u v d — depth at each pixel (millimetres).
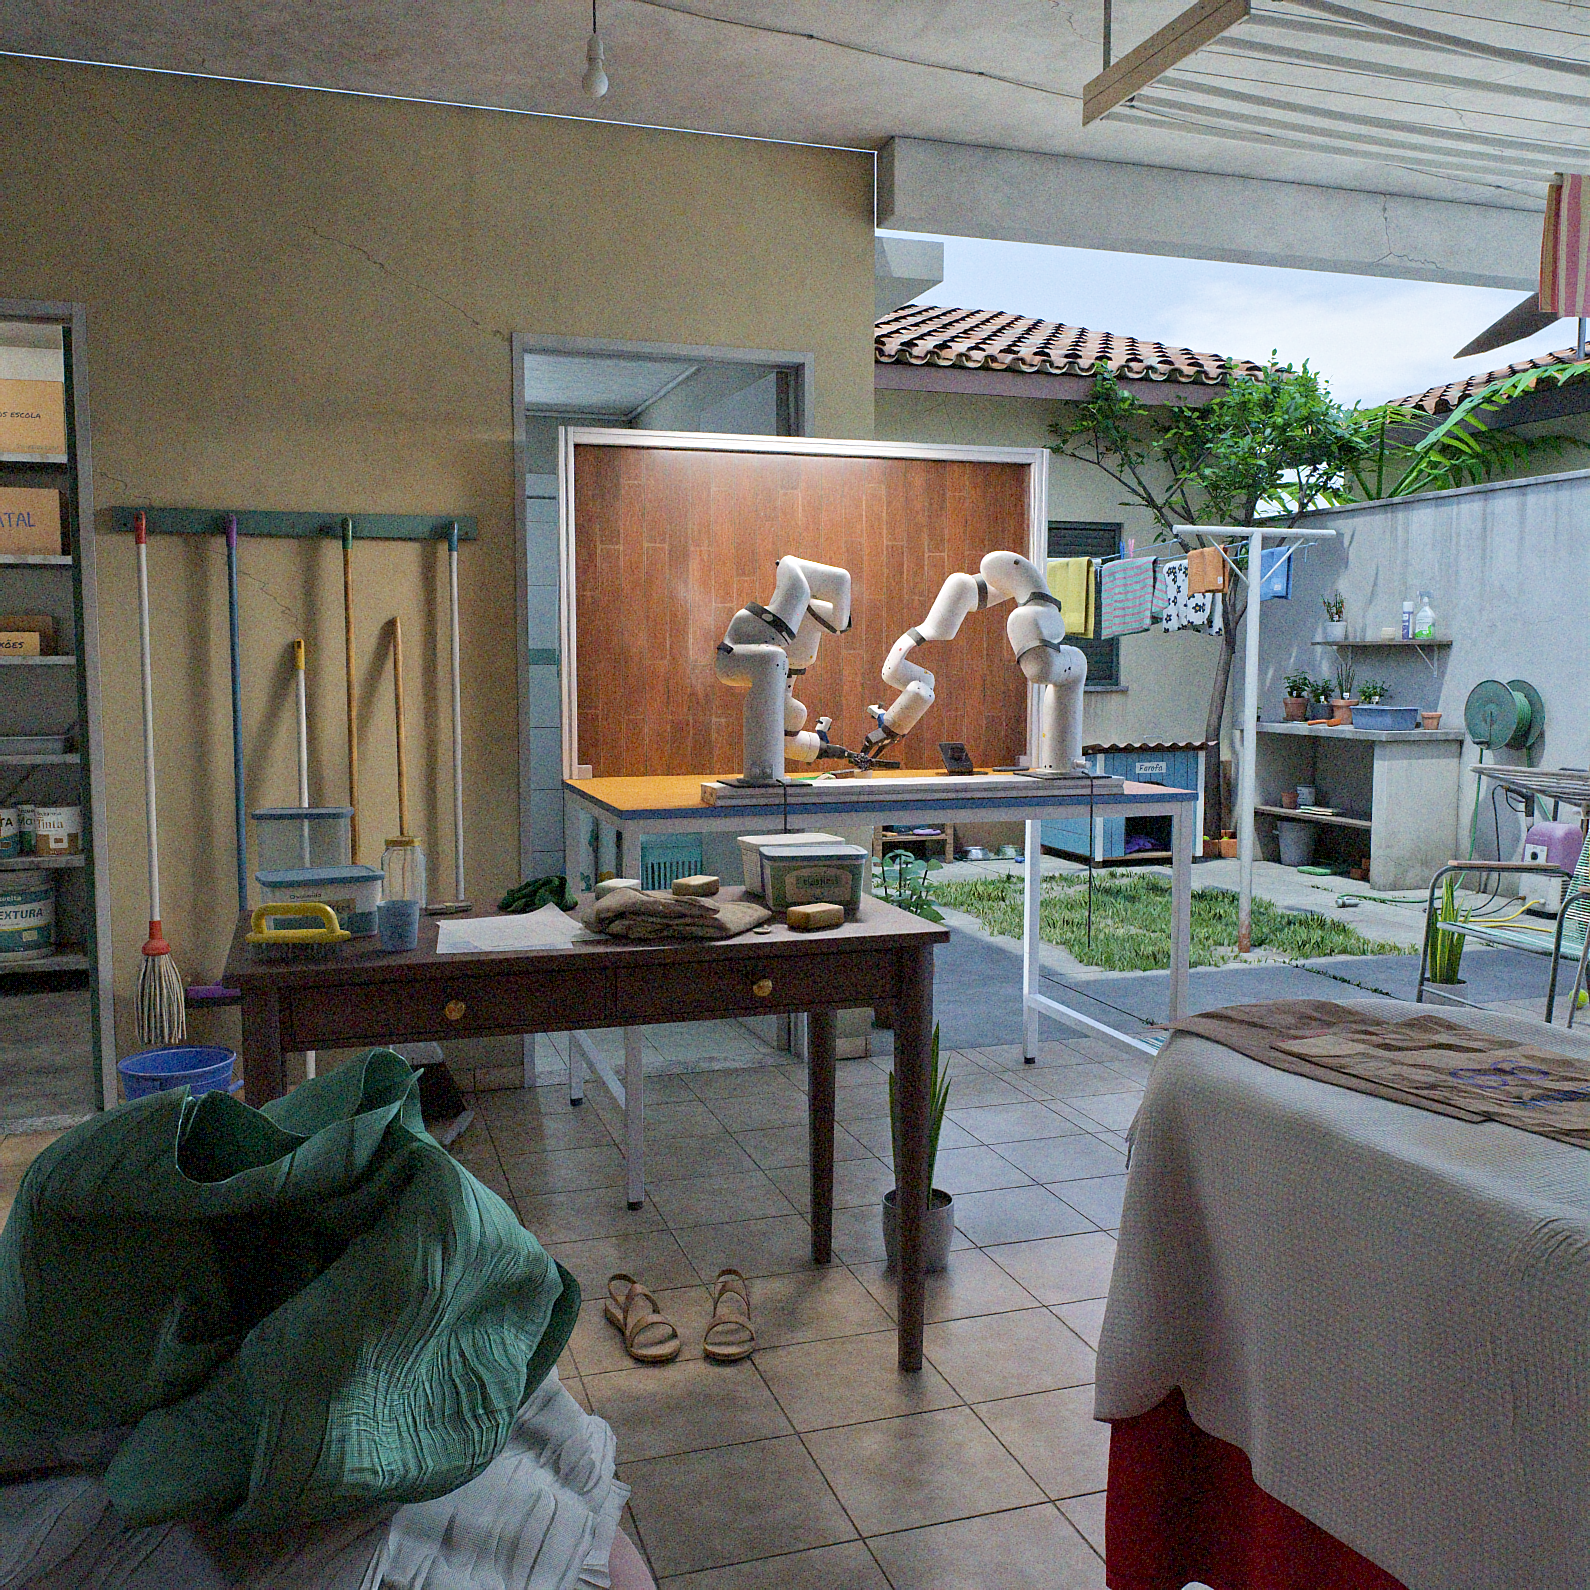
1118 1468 1232
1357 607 8704
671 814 3268
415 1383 685
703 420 5197
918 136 4239
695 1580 1997
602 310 4162
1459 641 7938
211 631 3916
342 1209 711
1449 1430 926
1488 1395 895
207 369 3859
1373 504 8520
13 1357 642
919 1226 2561
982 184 4325
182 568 3881
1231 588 9360
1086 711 9574
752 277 4288
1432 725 7946
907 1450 2325
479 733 4155
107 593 3830
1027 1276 2979
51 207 3717
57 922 5804
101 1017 3969
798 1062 4541
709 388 5732
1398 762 7830
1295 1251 1069
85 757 3972
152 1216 690
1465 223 4861
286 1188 689
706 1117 4005
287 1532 641
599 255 4147
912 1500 2187
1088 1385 2532
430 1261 673
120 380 3798
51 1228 650
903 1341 2583
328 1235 723
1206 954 6145
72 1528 638
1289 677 9029
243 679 3950
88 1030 4932
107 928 3894
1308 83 3845
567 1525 738
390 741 4082
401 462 4029
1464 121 4117
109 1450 723
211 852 3962
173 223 3806
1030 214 4380
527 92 3910
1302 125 3348
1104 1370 1224
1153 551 9628
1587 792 3258
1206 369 9098
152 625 3870
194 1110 677
